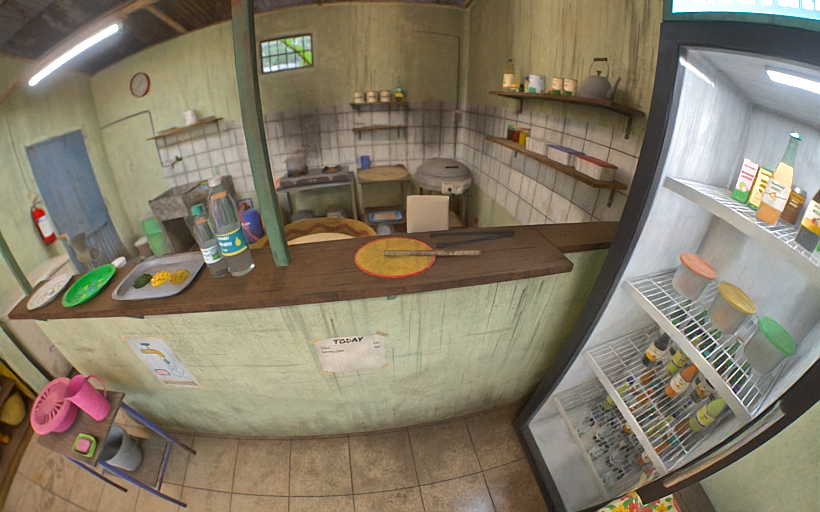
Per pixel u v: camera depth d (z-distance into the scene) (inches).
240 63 16.60
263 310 29.35
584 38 40.78
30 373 29.15
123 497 26.82
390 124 112.74
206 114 91.40
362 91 102.49
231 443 45.85
